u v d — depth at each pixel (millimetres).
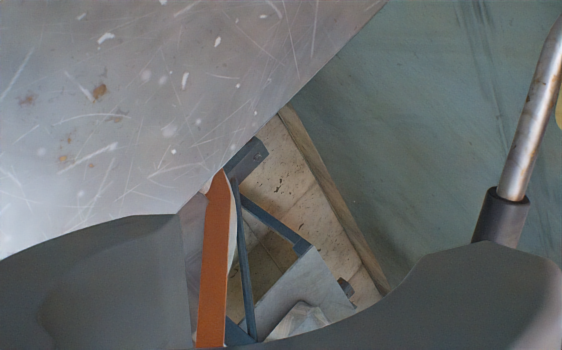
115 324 150
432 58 1017
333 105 1416
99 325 145
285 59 431
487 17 858
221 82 408
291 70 438
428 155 1268
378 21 1050
